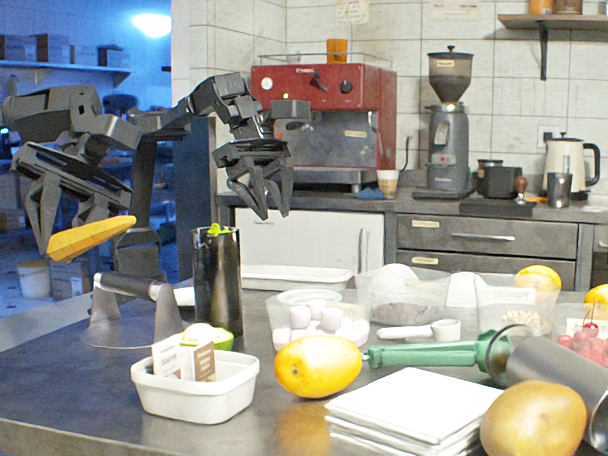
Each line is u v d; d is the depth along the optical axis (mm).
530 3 2604
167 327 899
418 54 2869
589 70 2719
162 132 1232
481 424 589
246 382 688
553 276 1104
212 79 1032
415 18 2837
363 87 2498
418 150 2964
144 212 1421
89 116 830
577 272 2319
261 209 1028
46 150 775
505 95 2823
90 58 7165
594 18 2419
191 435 638
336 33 2932
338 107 2533
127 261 1448
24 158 756
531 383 590
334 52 2560
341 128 2742
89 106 835
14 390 724
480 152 2902
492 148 2886
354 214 2479
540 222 2290
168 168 2863
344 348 732
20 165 775
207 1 2364
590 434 600
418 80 2895
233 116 1017
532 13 2602
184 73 2448
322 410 705
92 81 7629
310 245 2548
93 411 681
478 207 2324
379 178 2488
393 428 599
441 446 582
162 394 662
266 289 1193
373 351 822
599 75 2714
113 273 940
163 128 1226
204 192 2533
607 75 2706
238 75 1051
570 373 639
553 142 2549
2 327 1353
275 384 771
